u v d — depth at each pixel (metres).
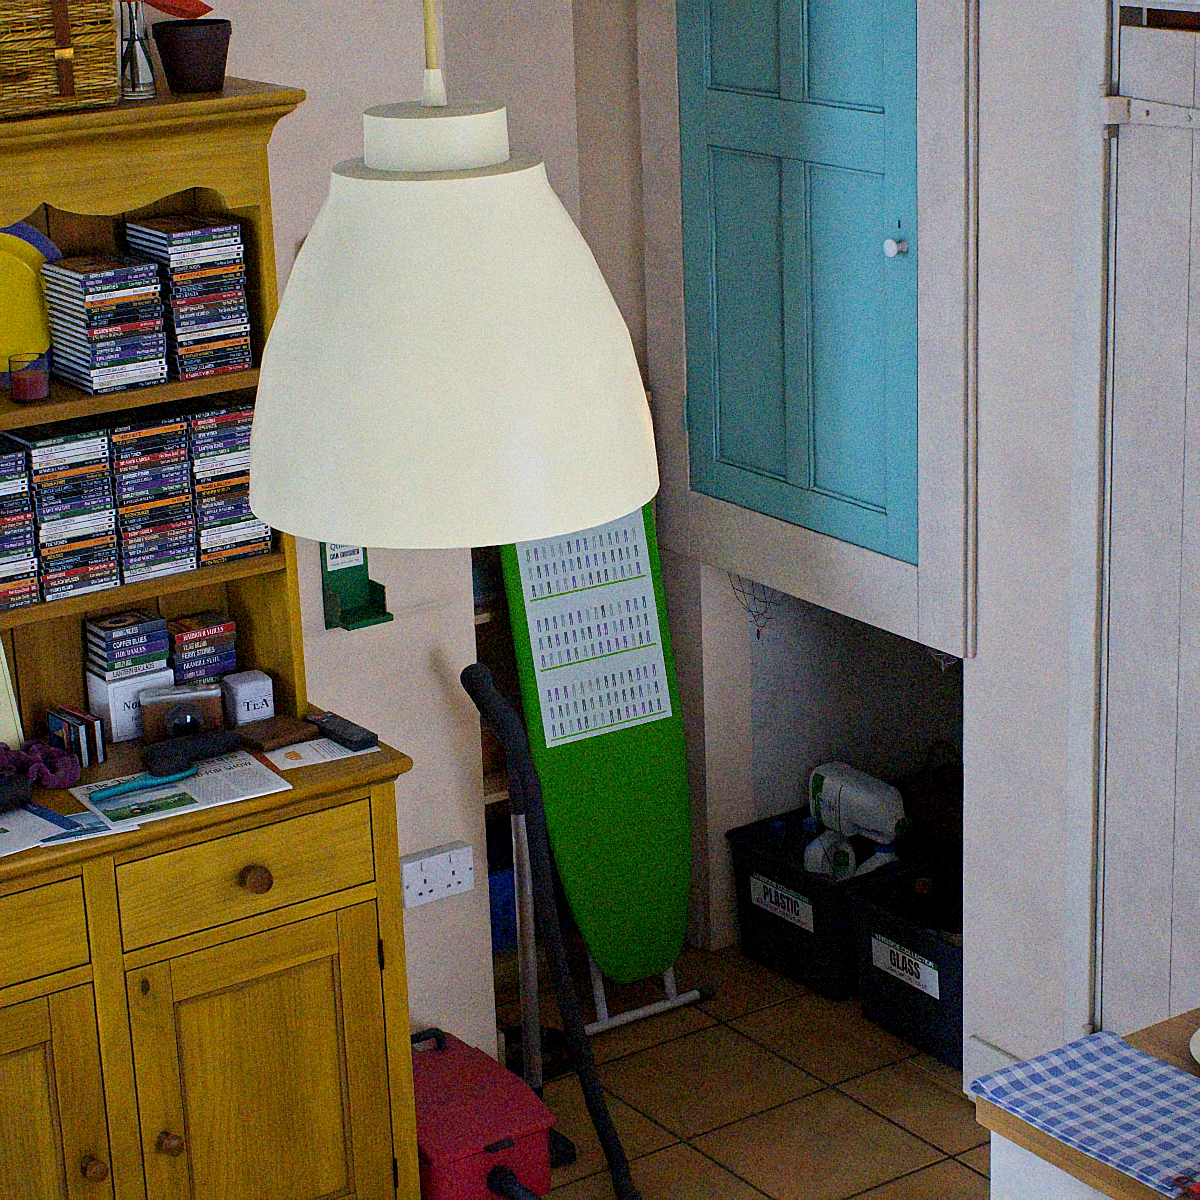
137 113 4.062
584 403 1.385
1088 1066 3.378
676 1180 4.962
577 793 5.422
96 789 4.259
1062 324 4.598
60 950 4.111
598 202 5.669
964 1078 5.230
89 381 4.187
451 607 4.966
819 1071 5.340
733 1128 5.137
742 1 5.124
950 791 6.023
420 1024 5.141
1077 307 4.534
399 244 1.366
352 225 1.381
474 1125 4.781
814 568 5.264
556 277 1.385
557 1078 5.356
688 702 5.761
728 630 5.705
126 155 4.114
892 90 4.805
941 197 4.750
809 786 5.799
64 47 4.016
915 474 4.961
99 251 4.368
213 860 4.224
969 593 4.911
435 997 5.146
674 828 5.550
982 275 4.738
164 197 4.410
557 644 5.392
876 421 5.042
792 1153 5.040
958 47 4.639
